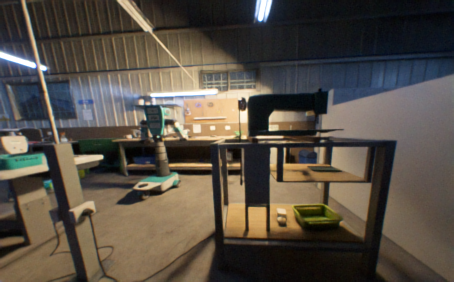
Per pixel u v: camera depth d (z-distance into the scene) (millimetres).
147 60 2719
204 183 1962
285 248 696
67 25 2714
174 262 788
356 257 793
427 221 730
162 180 1657
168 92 2380
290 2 2403
